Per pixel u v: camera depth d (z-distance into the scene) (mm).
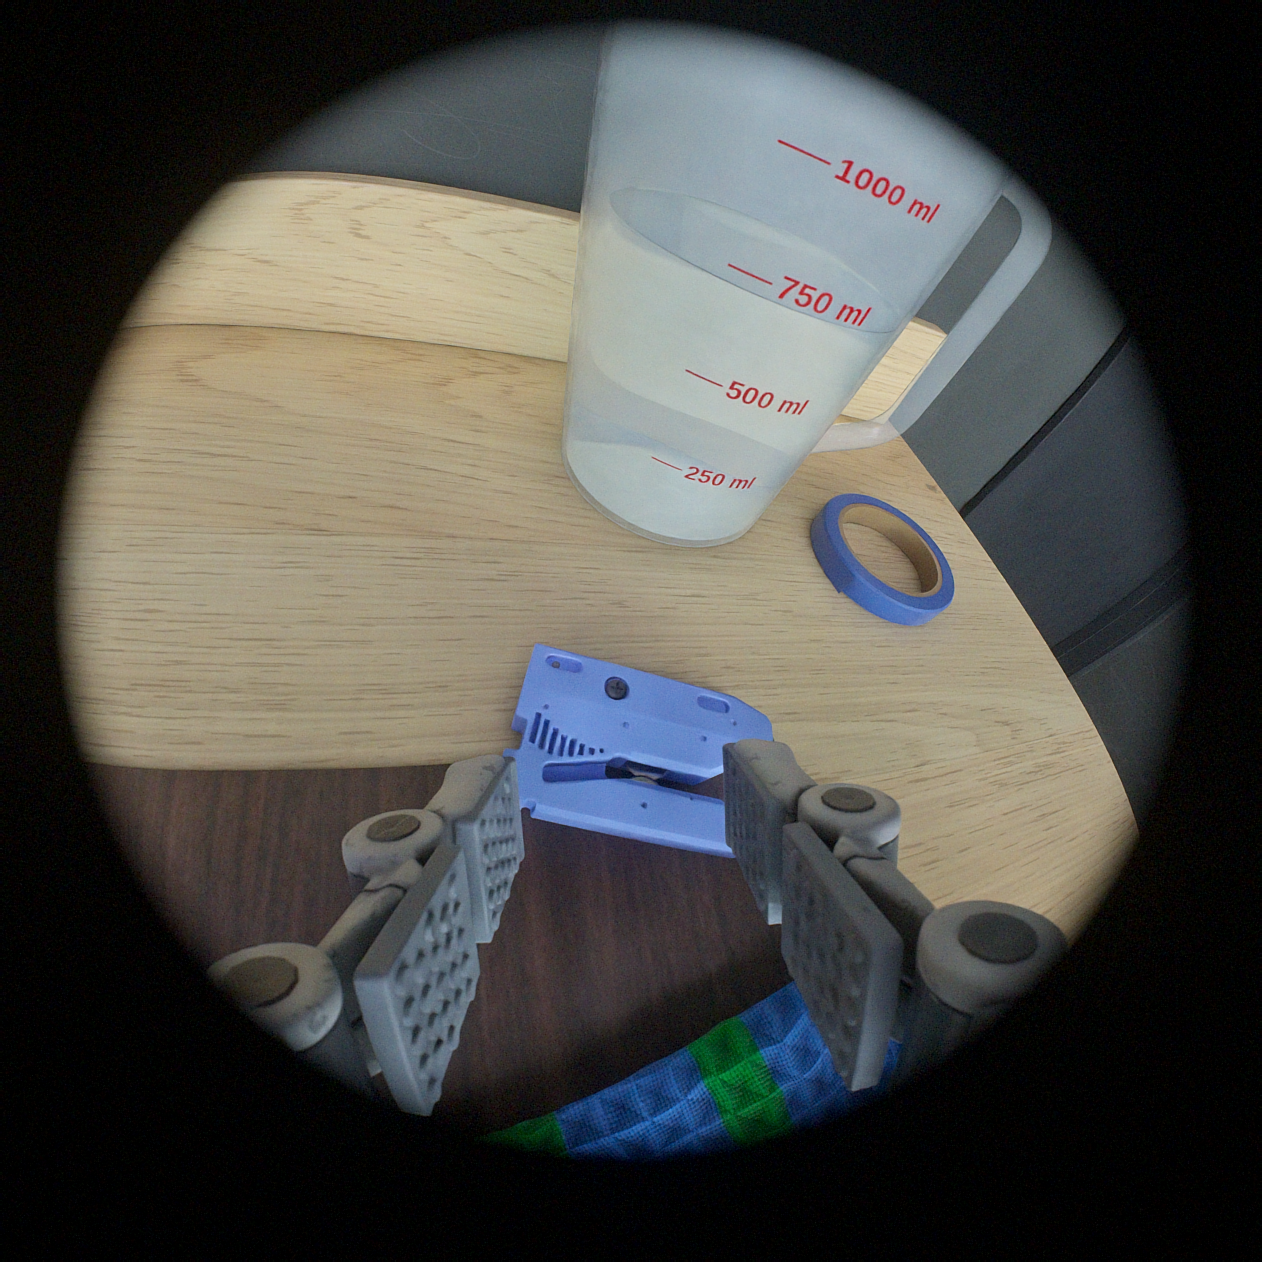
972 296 297
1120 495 671
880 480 283
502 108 187
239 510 152
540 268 218
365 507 167
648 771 129
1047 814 170
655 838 118
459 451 197
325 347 215
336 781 114
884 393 311
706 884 124
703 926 118
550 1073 91
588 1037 97
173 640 122
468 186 212
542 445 214
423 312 224
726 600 189
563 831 123
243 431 172
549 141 202
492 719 136
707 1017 105
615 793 117
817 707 171
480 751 130
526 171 211
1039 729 197
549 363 256
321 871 102
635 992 105
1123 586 989
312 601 141
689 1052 86
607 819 114
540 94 185
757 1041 88
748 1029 90
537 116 193
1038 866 155
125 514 137
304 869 101
